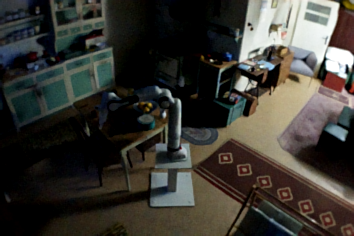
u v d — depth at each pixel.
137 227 2.118
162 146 2.311
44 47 3.359
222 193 2.517
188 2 3.952
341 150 3.157
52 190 2.366
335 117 3.934
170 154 2.129
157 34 4.894
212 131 3.422
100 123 1.829
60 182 2.473
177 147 2.105
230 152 3.070
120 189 2.485
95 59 3.692
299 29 5.145
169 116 1.900
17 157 2.704
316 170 2.822
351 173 2.755
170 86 4.169
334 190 2.530
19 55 3.032
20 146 2.880
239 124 3.607
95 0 3.415
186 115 3.724
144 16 4.582
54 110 3.464
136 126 2.236
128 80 4.650
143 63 2.980
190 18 3.666
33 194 2.282
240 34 3.497
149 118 2.225
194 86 4.509
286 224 1.458
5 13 2.572
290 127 3.597
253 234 1.549
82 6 3.282
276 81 4.428
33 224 1.983
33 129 3.214
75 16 3.507
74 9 3.432
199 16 3.607
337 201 2.383
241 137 3.346
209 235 2.087
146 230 2.099
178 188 2.538
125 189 2.491
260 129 3.526
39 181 2.443
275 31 3.992
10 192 2.248
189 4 3.579
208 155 3.013
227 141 3.258
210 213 2.298
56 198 2.286
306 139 3.355
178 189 2.527
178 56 3.703
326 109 4.156
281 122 3.711
